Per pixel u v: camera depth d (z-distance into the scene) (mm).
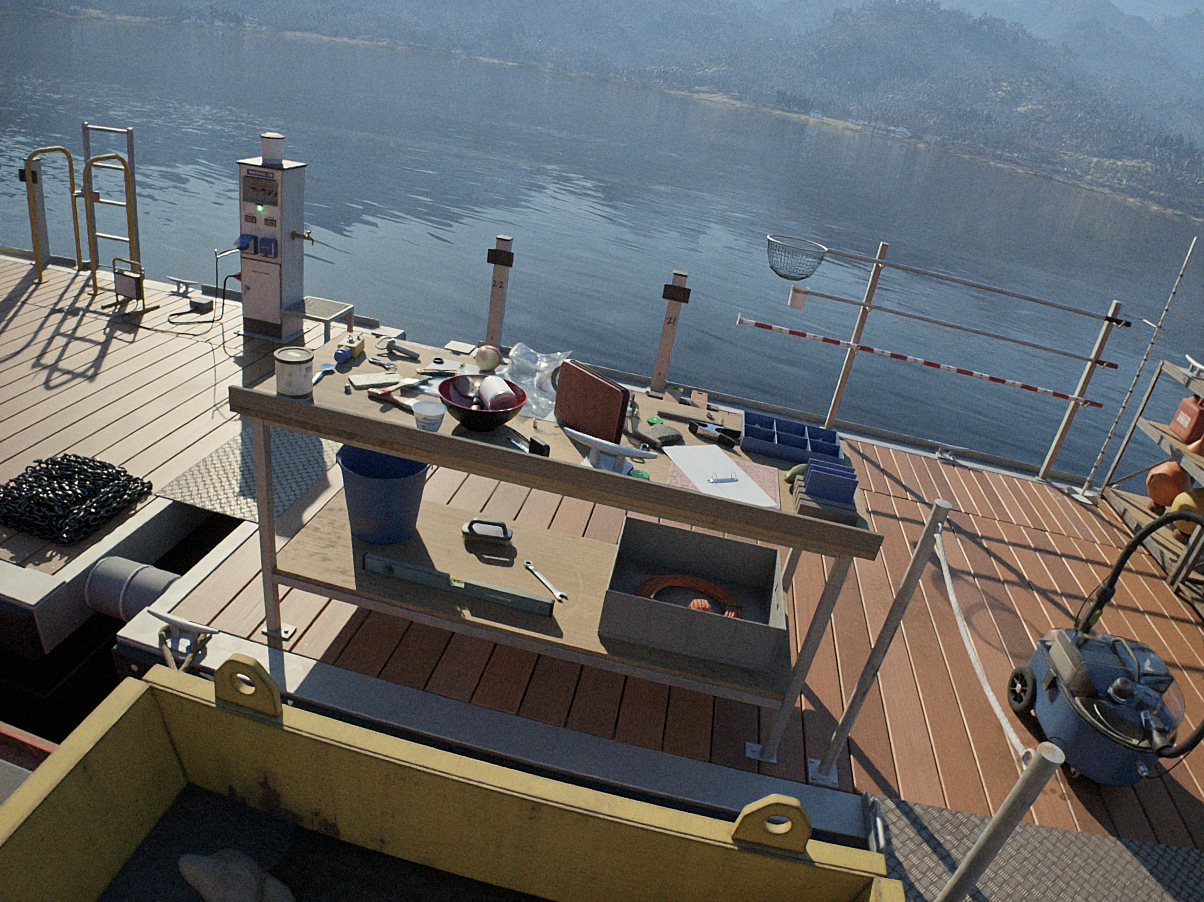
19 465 2825
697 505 1811
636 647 2166
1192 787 2272
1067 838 2031
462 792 1164
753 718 2328
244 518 2795
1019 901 1825
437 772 1159
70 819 1018
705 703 2357
